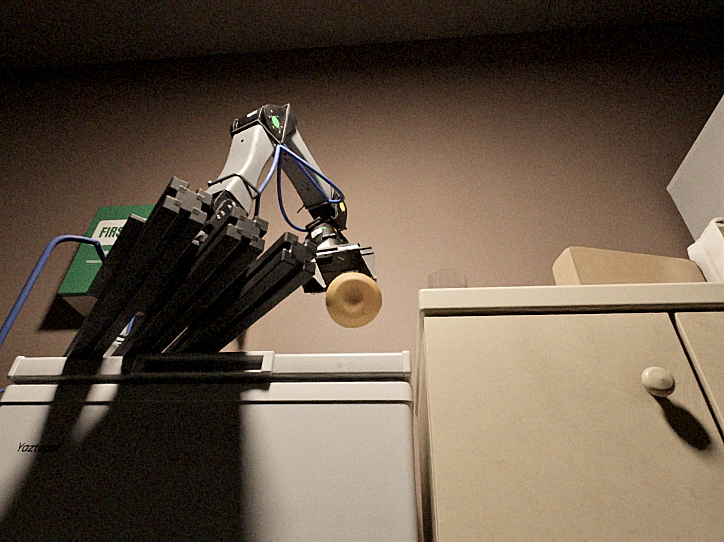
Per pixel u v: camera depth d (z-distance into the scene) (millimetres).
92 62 2431
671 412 508
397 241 1535
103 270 551
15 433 594
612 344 560
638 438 495
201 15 2219
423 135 1846
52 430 592
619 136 1739
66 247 1657
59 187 1859
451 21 2206
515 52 2140
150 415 592
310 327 1370
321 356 613
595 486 472
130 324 1074
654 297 587
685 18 2162
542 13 2164
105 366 634
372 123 1921
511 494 474
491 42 2210
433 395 543
